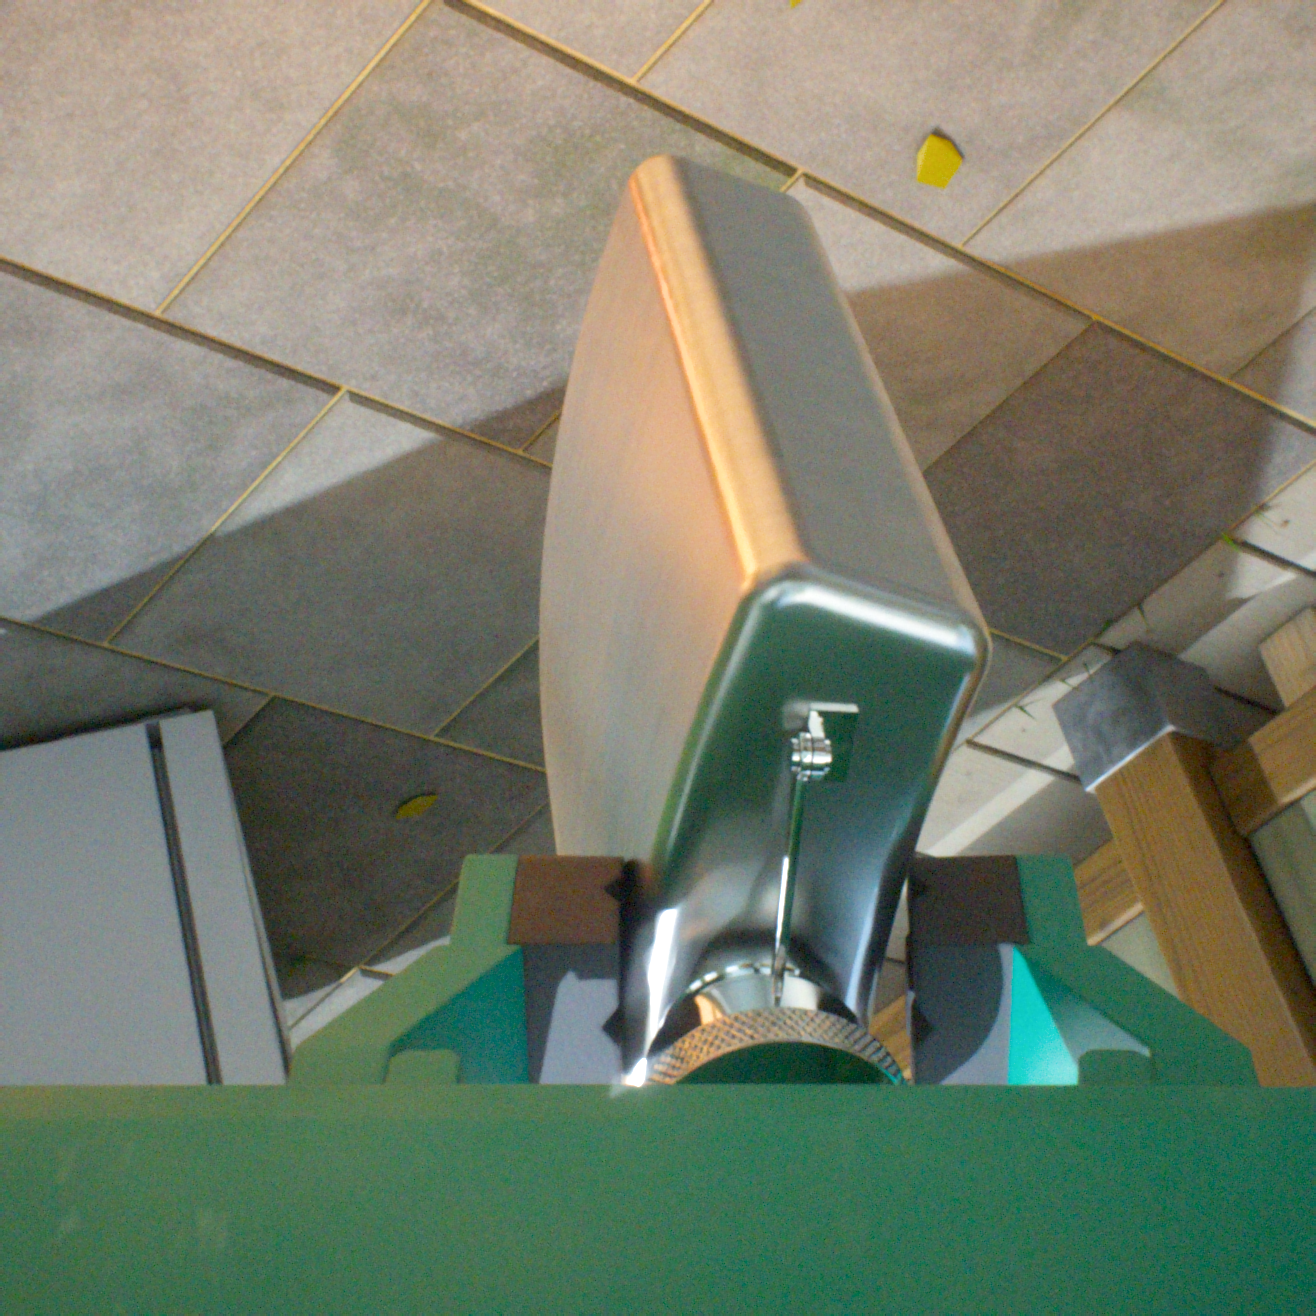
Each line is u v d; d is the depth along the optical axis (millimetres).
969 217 1909
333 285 1816
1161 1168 202
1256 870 2271
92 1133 208
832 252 1903
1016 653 2345
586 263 1855
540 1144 206
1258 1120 207
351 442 1940
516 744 2277
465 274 1836
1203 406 2140
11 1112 211
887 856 247
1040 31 1788
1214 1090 211
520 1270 194
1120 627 2351
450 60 1691
